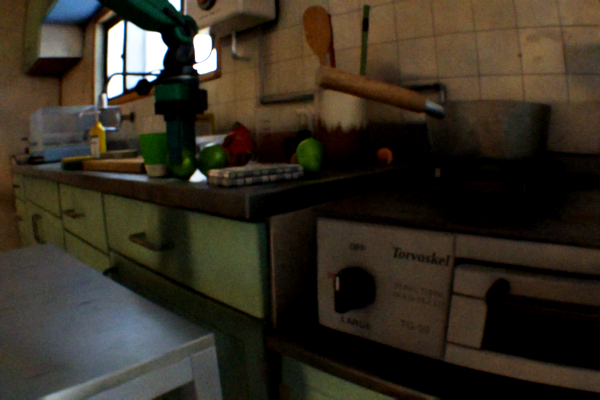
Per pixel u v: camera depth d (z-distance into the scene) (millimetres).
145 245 681
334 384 460
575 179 574
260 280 534
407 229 392
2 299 453
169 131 630
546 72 688
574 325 353
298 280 582
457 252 354
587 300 251
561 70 663
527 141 433
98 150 1331
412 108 464
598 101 614
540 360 283
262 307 540
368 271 429
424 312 384
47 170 1280
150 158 755
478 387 342
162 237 711
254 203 512
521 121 425
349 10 1013
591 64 611
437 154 517
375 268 422
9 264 613
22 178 1884
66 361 323
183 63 632
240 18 1134
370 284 418
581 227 294
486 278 319
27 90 2775
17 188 2088
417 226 379
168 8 584
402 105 459
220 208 539
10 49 2606
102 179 848
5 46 2567
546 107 433
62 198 1218
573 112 650
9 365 296
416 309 390
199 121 1321
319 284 481
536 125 430
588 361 257
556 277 279
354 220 437
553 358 280
